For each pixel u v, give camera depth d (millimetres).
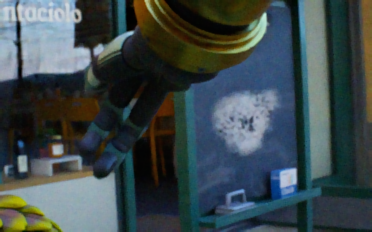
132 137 455
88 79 439
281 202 2063
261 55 2122
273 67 2172
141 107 448
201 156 1903
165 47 332
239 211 1905
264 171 2132
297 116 2284
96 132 450
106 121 452
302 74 2262
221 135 1970
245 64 2059
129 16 8320
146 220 4558
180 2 318
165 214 4760
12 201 439
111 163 446
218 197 1959
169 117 8120
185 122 1823
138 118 451
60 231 479
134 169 7049
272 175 2123
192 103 1841
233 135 2013
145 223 4462
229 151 1998
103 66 406
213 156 1942
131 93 446
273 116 2170
